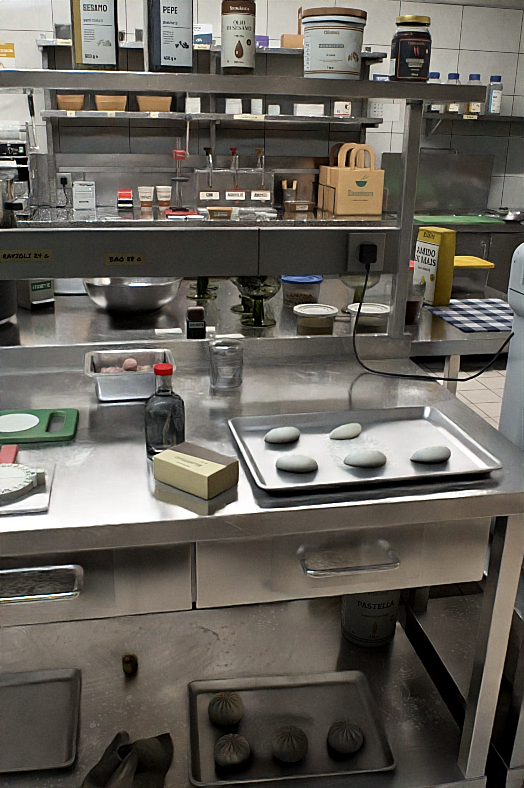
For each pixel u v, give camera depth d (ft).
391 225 13.138
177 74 4.024
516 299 5.227
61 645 5.690
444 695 6.177
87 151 13.931
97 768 4.472
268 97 4.583
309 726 4.968
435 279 6.914
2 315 5.870
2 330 5.929
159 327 6.114
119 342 5.324
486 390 13.524
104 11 4.130
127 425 4.379
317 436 4.280
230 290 7.536
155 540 3.376
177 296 7.223
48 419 4.348
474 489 3.696
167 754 4.704
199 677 5.399
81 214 12.940
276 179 14.687
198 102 13.399
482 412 12.462
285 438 4.136
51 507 3.427
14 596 3.280
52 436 4.117
